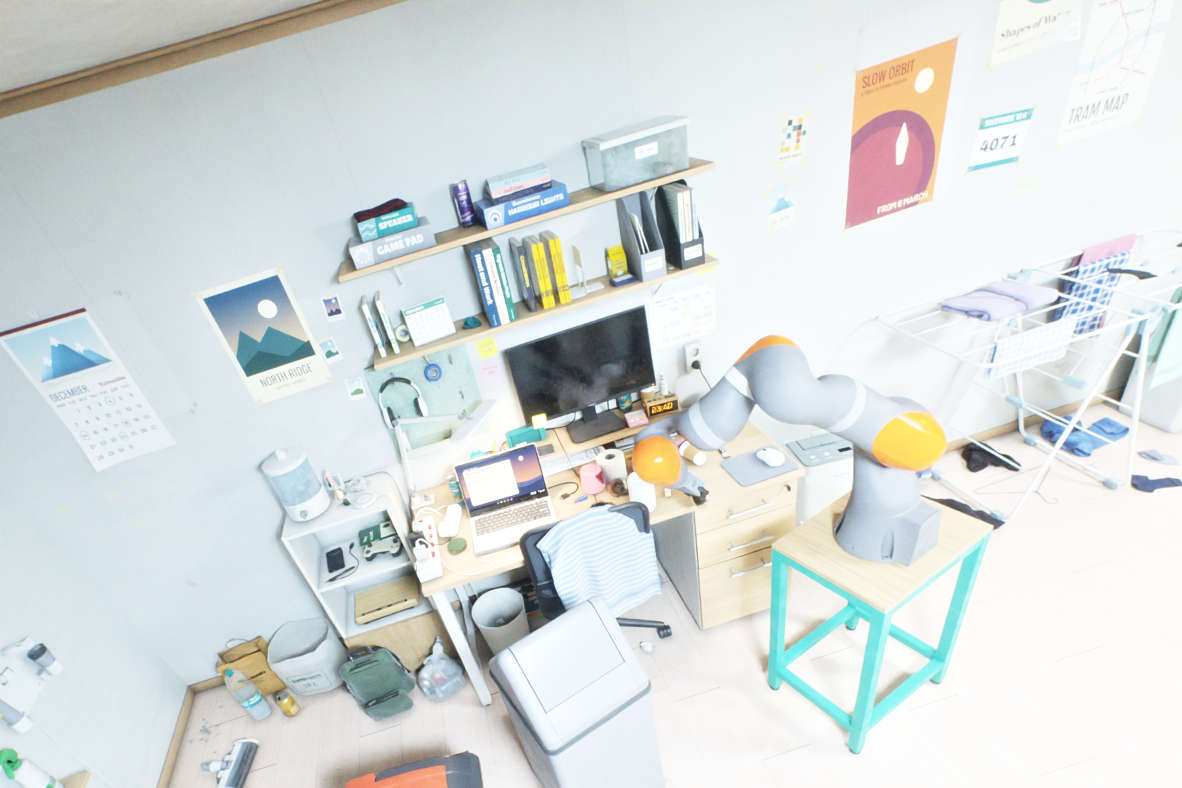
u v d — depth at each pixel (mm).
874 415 1453
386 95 1803
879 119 2118
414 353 2058
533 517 2233
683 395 2598
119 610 2648
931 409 2920
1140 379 2256
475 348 2300
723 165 2102
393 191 1948
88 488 2307
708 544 2266
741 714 2253
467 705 2575
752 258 2313
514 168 1980
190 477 2364
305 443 2380
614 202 2100
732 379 1474
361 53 1736
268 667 2798
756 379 1392
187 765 2668
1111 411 3049
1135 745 1873
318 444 2393
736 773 2088
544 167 1868
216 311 2044
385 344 2196
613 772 1835
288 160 1846
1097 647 2137
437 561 2124
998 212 2408
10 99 1638
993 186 2342
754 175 2141
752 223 2237
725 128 2037
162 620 2724
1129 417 2986
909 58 2028
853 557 1755
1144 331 2124
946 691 2138
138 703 2593
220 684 3002
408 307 2053
